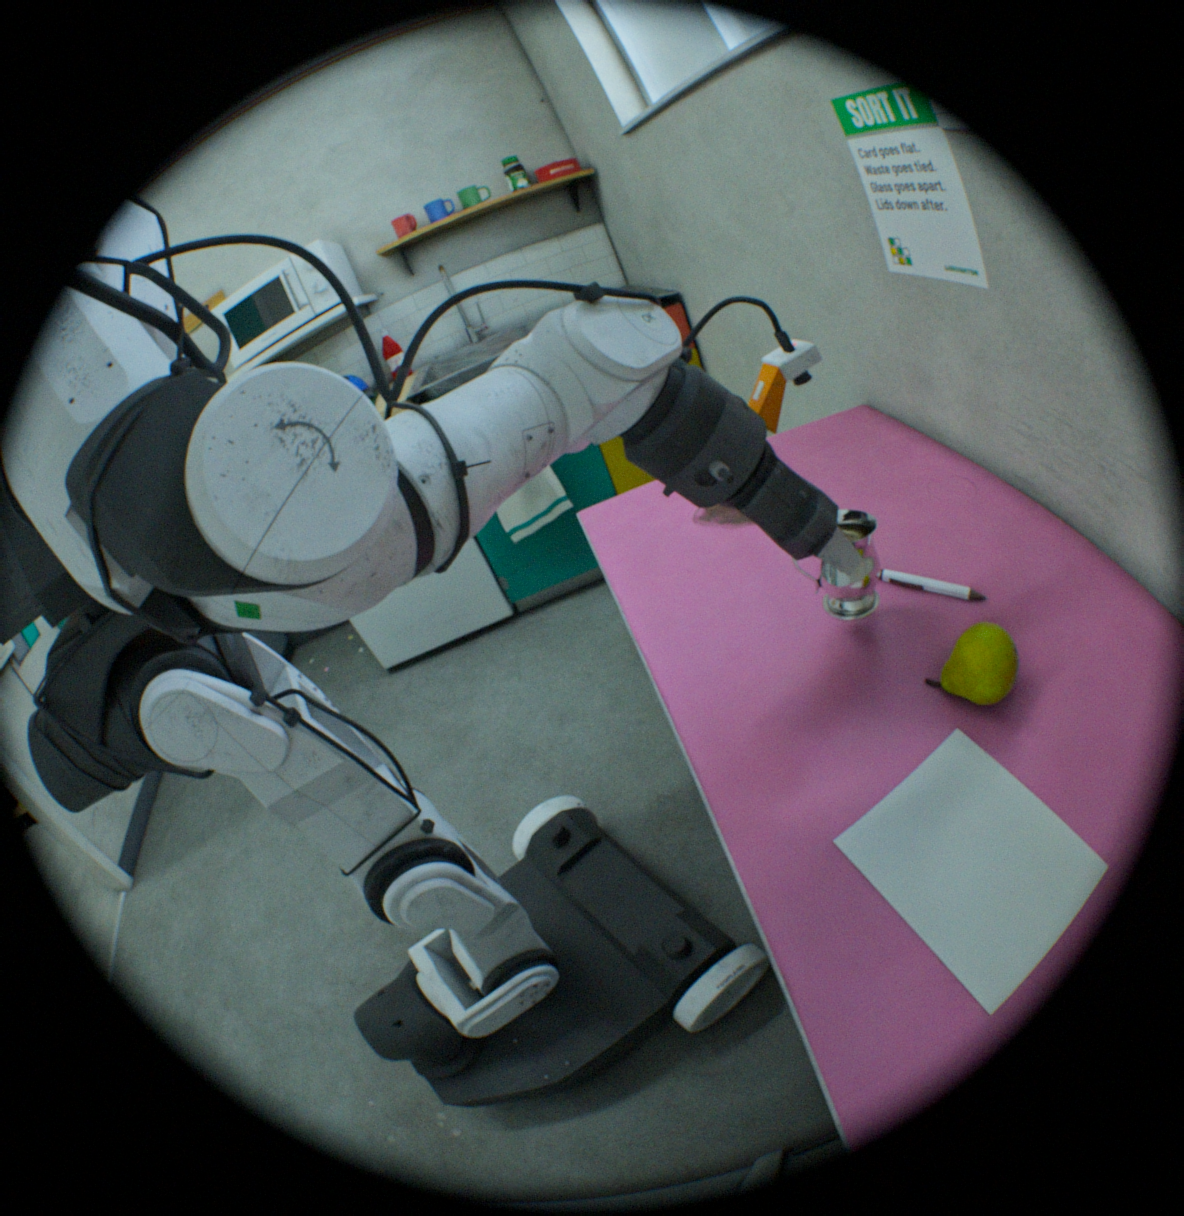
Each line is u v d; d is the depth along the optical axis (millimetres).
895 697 442
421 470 221
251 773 410
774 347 1144
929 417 722
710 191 979
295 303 1446
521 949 752
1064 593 425
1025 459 536
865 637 508
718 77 631
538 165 1646
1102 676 336
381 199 1596
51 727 282
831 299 821
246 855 1546
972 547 535
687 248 1289
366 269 1749
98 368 118
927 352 646
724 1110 646
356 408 174
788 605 583
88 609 314
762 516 399
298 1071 854
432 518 228
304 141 1338
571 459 1759
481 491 247
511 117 1496
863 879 333
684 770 1337
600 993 804
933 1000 233
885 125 409
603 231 1847
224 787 1886
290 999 1055
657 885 930
